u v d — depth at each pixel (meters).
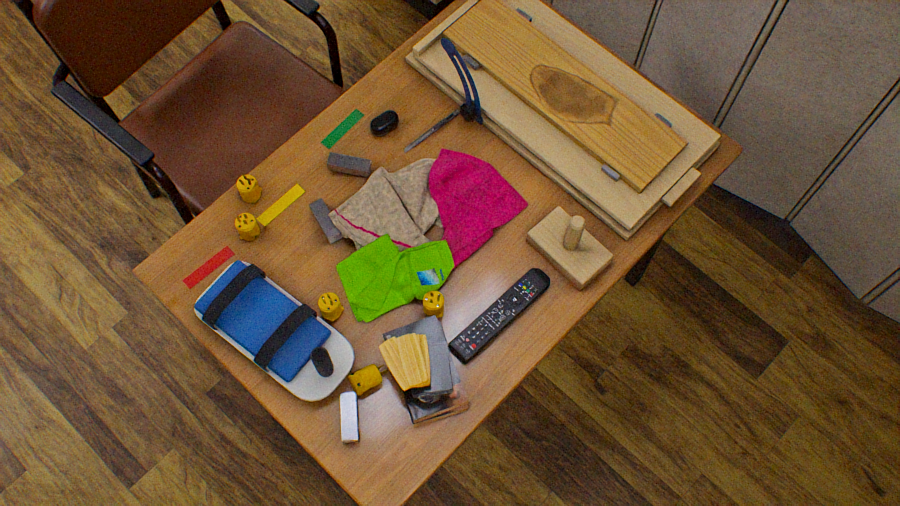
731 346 2.434
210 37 2.844
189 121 2.175
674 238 2.563
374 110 1.868
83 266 2.531
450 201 1.750
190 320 1.685
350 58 2.811
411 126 1.852
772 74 2.108
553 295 1.703
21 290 2.503
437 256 1.710
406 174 1.783
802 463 2.309
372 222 1.730
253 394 1.629
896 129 1.999
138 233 2.572
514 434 2.340
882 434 2.338
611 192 1.733
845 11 1.843
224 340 1.669
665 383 2.394
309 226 1.762
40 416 2.361
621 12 2.411
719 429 2.344
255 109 2.188
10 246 2.556
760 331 2.451
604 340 2.442
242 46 2.262
